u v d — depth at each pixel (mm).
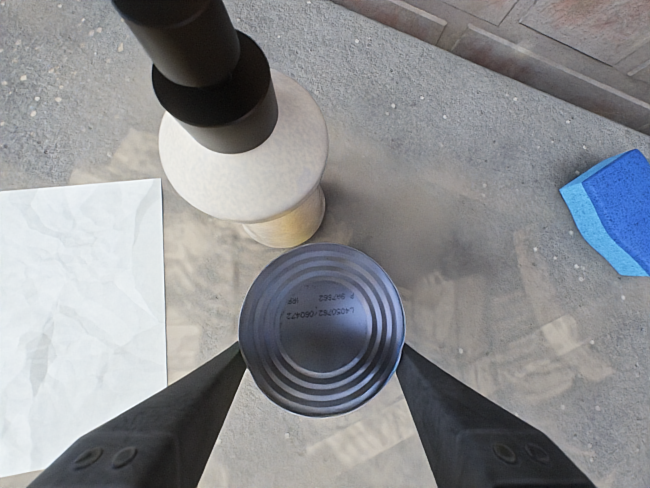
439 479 74
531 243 229
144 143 216
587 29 215
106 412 184
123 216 205
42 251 196
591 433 208
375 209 222
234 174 82
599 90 255
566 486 53
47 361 186
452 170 234
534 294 222
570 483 53
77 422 181
